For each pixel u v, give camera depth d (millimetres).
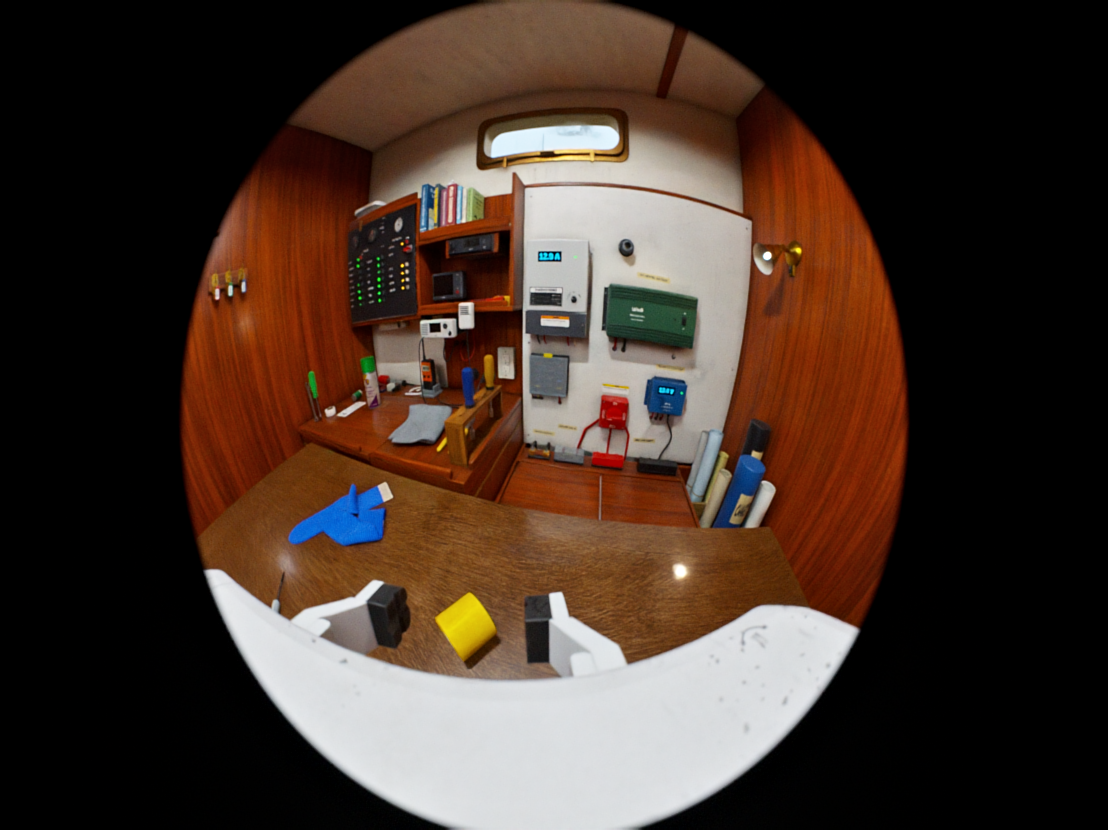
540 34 306
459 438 609
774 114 247
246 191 248
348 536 353
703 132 536
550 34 306
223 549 198
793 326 460
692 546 390
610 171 712
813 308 367
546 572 365
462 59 380
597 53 372
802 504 396
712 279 715
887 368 149
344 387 1034
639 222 710
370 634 59
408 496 491
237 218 262
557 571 367
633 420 979
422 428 763
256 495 369
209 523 283
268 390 596
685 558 370
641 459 950
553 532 439
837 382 303
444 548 390
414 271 837
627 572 360
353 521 389
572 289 784
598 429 1026
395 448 694
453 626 226
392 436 725
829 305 305
